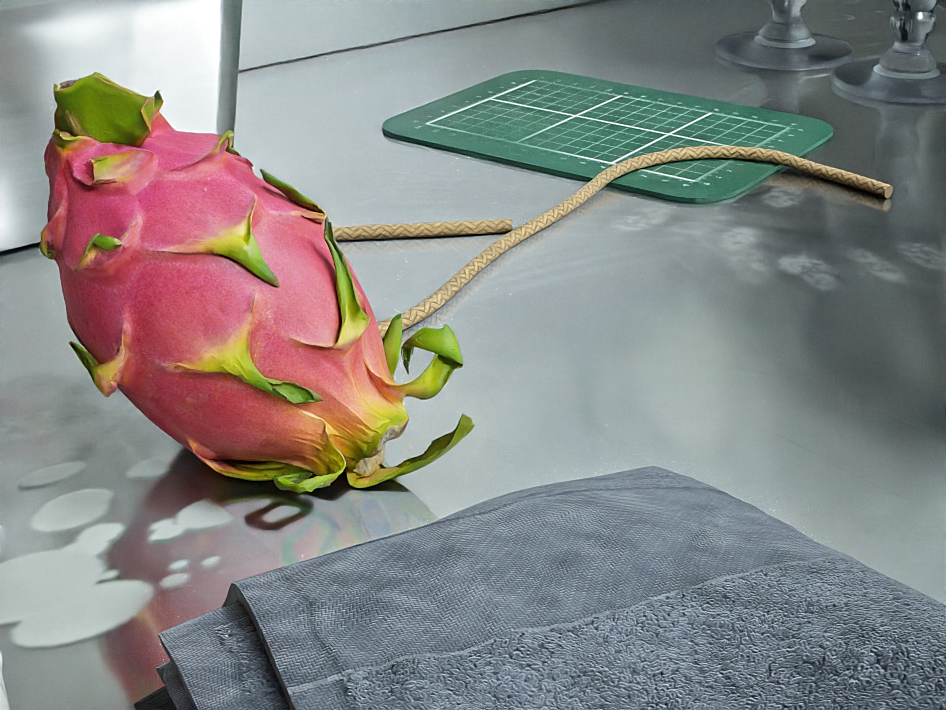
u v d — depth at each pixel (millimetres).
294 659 266
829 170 626
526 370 471
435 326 501
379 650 267
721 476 411
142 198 383
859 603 271
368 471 408
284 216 394
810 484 407
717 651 266
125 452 426
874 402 449
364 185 628
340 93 753
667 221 587
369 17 831
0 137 536
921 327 497
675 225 583
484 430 436
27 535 387
